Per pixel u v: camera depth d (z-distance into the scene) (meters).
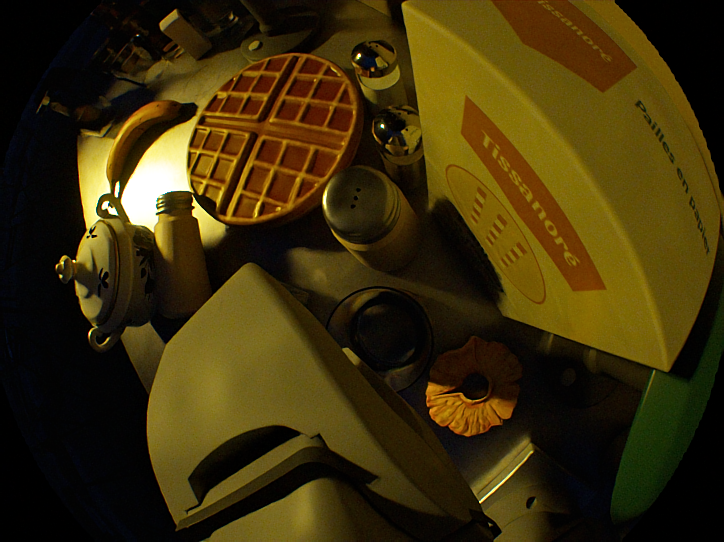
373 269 0.264
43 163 2.170
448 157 0.123
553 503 0.190
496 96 0.059
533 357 0.241
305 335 0.083
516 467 0.221
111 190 0.341
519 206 0.089
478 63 0.055
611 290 0.059
